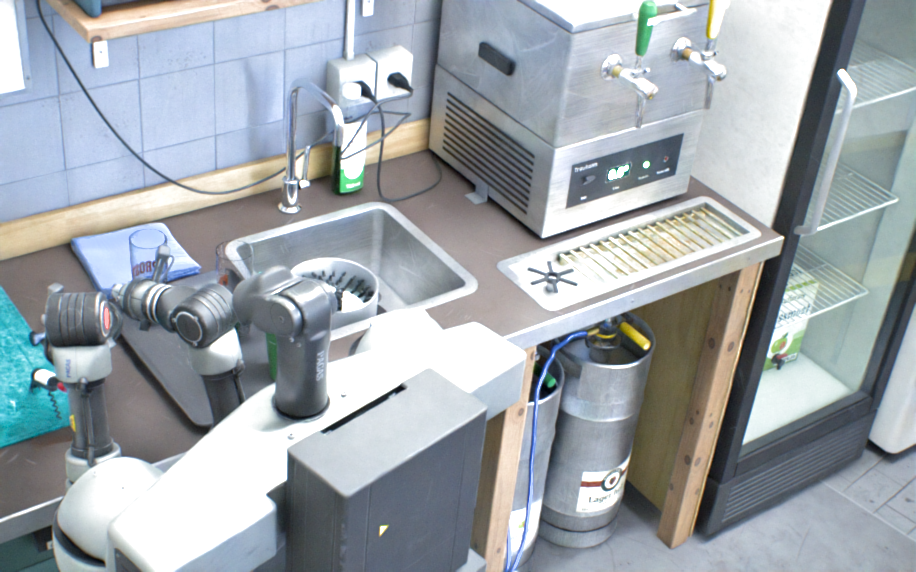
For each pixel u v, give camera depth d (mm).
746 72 2772
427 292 2667
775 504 3473
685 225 2798
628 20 2477
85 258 2458
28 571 2091
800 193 2744
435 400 1479
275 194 2732
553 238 2693
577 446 3097
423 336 1673
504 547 2844
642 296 2585
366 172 2838
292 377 1502
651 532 3347
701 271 2661
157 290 1961
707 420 3072
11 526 1947
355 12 2659
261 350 2304
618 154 2662
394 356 1633
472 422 1467
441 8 2783
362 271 2520
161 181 2597
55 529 1461
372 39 2719
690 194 2889
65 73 2357
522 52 2546
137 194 2555
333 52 2678
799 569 3290
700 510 3298
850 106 2596
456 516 1544
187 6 2200
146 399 2178
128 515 1376
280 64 2618
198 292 1928
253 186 2711
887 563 3335
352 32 2659
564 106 2498
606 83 2532
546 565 3223
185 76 2505
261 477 1439
